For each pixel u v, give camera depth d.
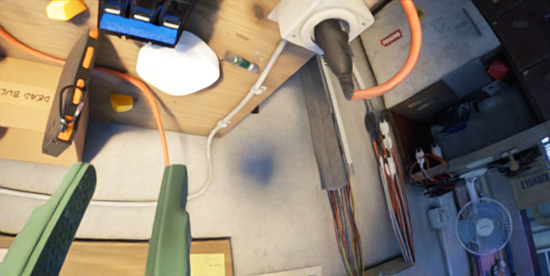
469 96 1.076
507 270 1.602
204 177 0.537
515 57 0.674
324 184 0.342
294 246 0.590
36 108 0.259
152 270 0.074
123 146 0.463
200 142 0.564
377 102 1.132
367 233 0.751
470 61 0.817
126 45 0.290
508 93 1.025
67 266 0.317
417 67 1.008
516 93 0.991
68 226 0.090
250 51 0.336
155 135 0.511
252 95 0.423
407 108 1.130
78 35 0.257
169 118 0.475
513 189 0.886
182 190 0.113
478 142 1.140
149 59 0.274
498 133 1.055
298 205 0.646
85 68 0.227
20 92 0.252
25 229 0.074
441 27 0.921
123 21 0.176
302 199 0.661
